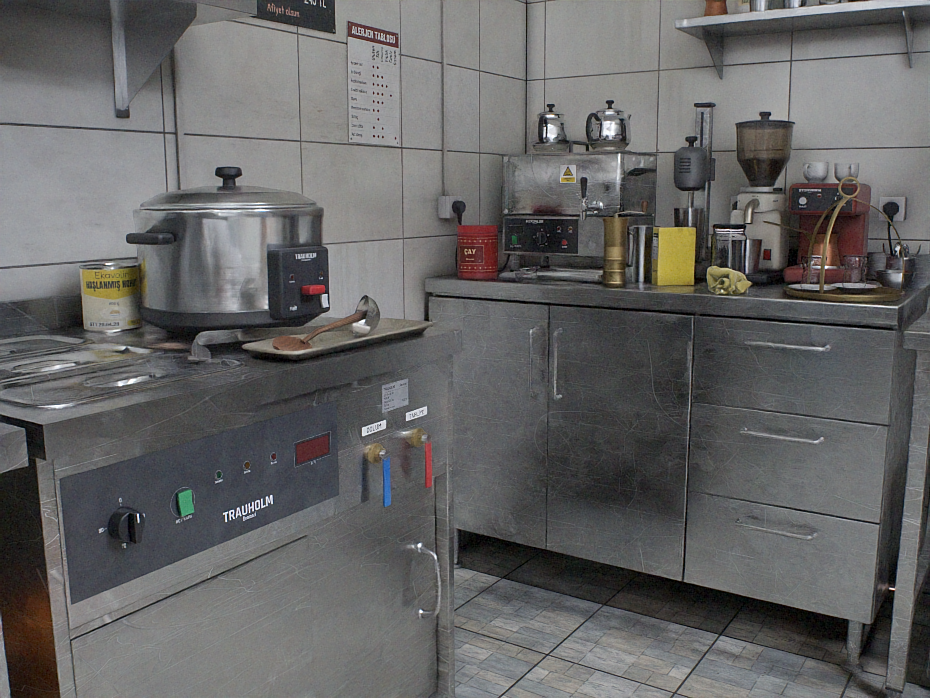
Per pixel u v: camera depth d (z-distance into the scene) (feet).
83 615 3.350
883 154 7.996
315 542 4.554
